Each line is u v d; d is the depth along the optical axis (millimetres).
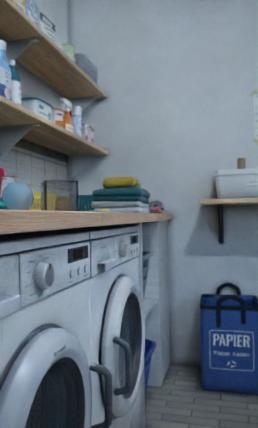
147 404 1867
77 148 2260
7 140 1702
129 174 2473
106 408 943
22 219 654
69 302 945
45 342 748
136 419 1566
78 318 998
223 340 1975
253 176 2007
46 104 1825
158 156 2426
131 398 1334
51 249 843
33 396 670
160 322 2082
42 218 724
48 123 1674
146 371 1874
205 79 2358
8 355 682
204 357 1999
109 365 1147
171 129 2407
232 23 2321
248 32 2297
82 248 1015
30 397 662
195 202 2366
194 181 2369
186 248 2377
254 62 2287
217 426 1662
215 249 2333
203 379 2003
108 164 2509
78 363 885
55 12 2390
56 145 2156
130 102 2475
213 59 2347
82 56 2185
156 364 2065
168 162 2410
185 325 2374
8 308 626
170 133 2409
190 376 2188
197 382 2103
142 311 1519
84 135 2361
